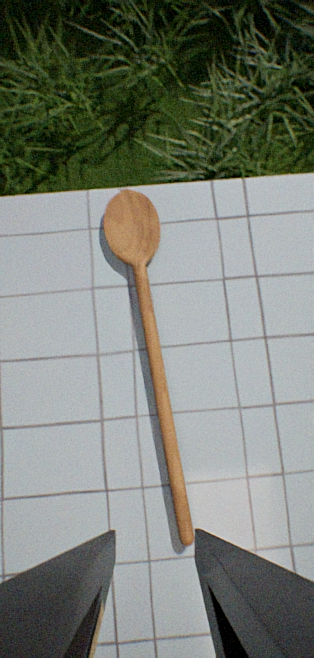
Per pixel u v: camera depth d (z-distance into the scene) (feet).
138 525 1.128
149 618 1.089
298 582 0.286
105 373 1.199
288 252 1.268
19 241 1.266
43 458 1.156
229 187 1.303
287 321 1.231
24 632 0.226
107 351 1.210
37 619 0.240
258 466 1.158
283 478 1.153
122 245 1.237
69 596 0.272
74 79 4.215
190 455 1.162
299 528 1.131
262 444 1.169
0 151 4.287
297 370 1.206
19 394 1.186
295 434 1.174
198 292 1.243
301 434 1.174
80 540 1.120
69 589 0.281
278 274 1.255
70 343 1.213
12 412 1.177
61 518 1.130
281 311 1.236
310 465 1.160
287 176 1.312
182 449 1.164
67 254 1.260
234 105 4.239
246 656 0.315
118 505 1.137
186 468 1.155
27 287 1.241
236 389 1.195
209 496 1.143
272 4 4.546
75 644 0.322
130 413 1.180
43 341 1.213
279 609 0.250
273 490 1.147
